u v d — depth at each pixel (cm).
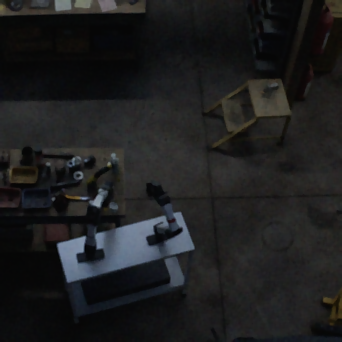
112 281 516.1
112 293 510.5
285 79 642.3
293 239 582.8
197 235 579.6
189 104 659.5
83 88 662.9
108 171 507.9
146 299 543.6
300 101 671.3
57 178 501.6
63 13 600.3
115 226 508.5
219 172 617.2
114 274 519.6
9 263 552.8
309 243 581.4
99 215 438.6
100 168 508.9
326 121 659.1
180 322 534.1
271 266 567.0
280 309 545.1
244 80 681.8
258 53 653.2
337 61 707.0
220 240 578.2
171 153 625.7
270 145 638.0
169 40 706.7
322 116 662.4
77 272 459.6
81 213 486.3
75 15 602.8
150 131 638.3
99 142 627.6
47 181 499.5
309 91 679.7
